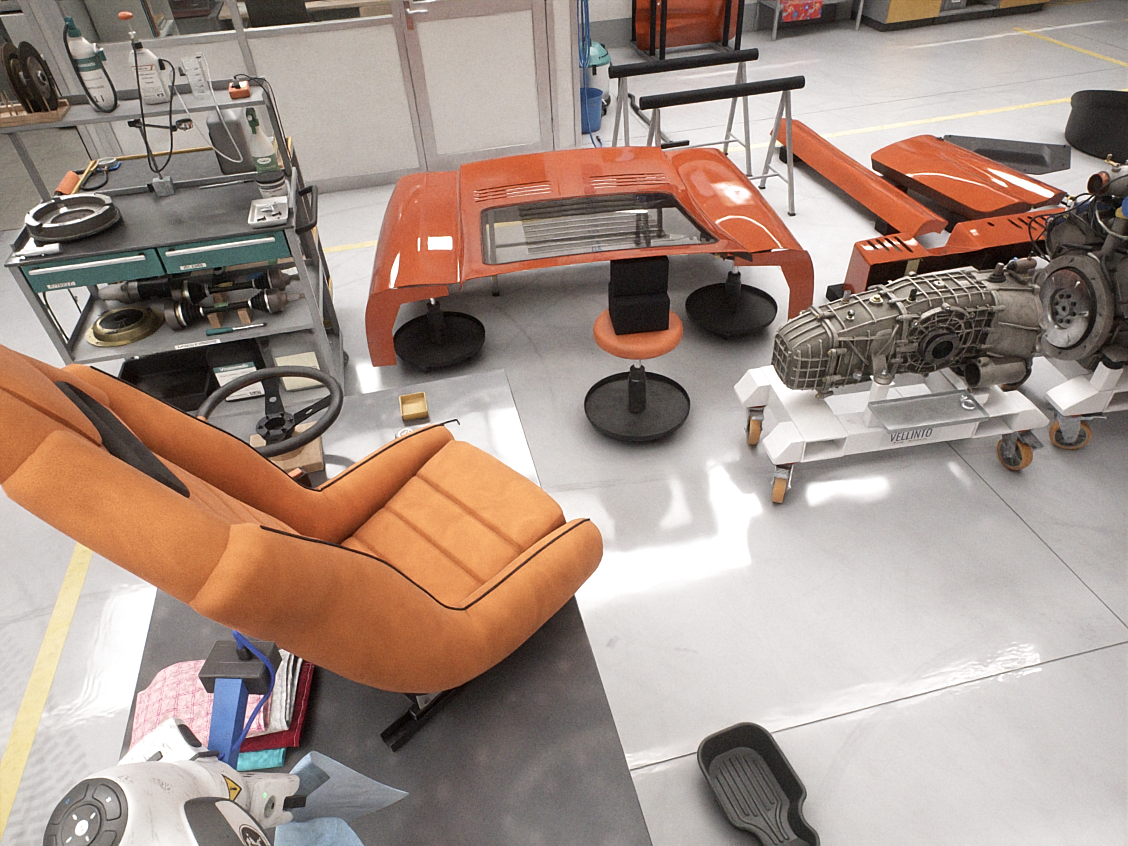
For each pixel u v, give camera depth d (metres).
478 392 2.119
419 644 1.168
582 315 3.853
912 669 2.268
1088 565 2.528
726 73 6.799
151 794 0.609
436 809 1.259
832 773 2.046
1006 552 2.583
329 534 1.530
